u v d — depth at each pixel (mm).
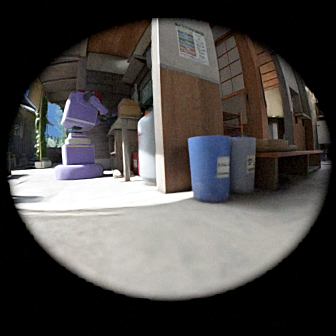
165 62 821
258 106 1357
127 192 910
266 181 822
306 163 1132
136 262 287
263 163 835
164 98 823
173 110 854
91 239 376
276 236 343
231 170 775
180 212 567
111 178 1506
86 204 682
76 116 1490
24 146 5468
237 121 1634
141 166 1092
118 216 542
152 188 997
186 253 316
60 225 448
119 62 2412
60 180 1425
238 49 1454
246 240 347
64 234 391
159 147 870
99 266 267
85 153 1601
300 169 1181
